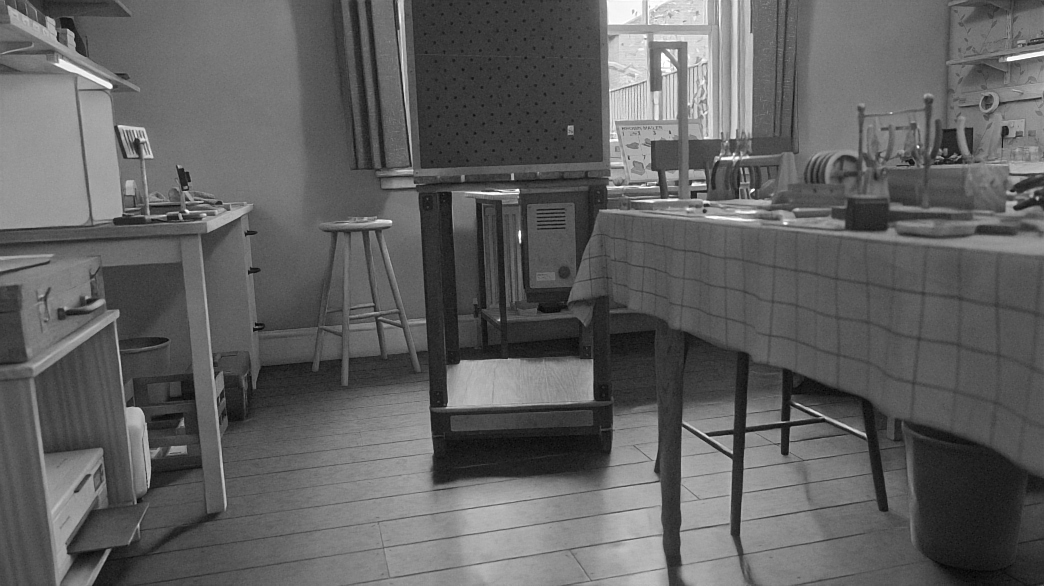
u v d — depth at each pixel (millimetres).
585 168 2267
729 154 1716
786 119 4066
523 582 1657
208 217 2210
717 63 4215
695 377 3224
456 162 2264
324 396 3150
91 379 1850
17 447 1297
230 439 2663
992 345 744
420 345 3892
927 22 4404
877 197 949
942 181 1231
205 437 2036
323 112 3653
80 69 2518
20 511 1310
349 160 3555
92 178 2209
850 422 2593
